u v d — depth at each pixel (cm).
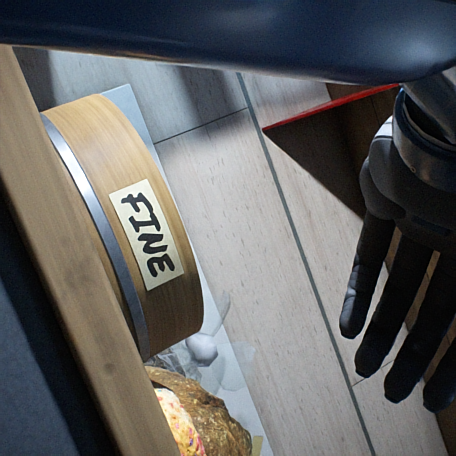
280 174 92.0
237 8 14.7
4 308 31.4
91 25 13.6
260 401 91.2
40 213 29.9
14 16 12.9
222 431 49.8
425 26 17.3
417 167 26.7
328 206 95.5
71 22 13.4
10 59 29.2
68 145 35.2
